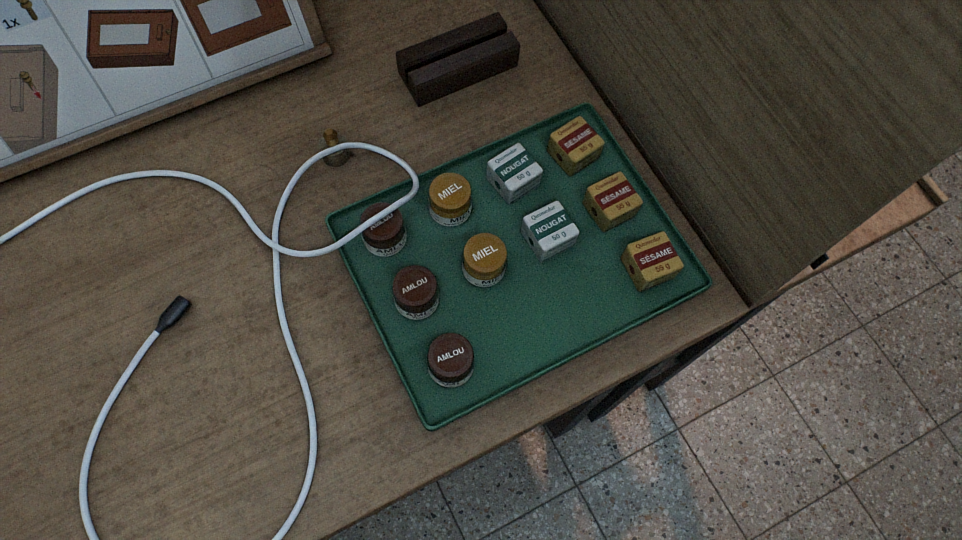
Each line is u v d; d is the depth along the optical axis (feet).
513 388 1.959
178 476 1.890
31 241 2.143
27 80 2.074
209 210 2.197
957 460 4.727
